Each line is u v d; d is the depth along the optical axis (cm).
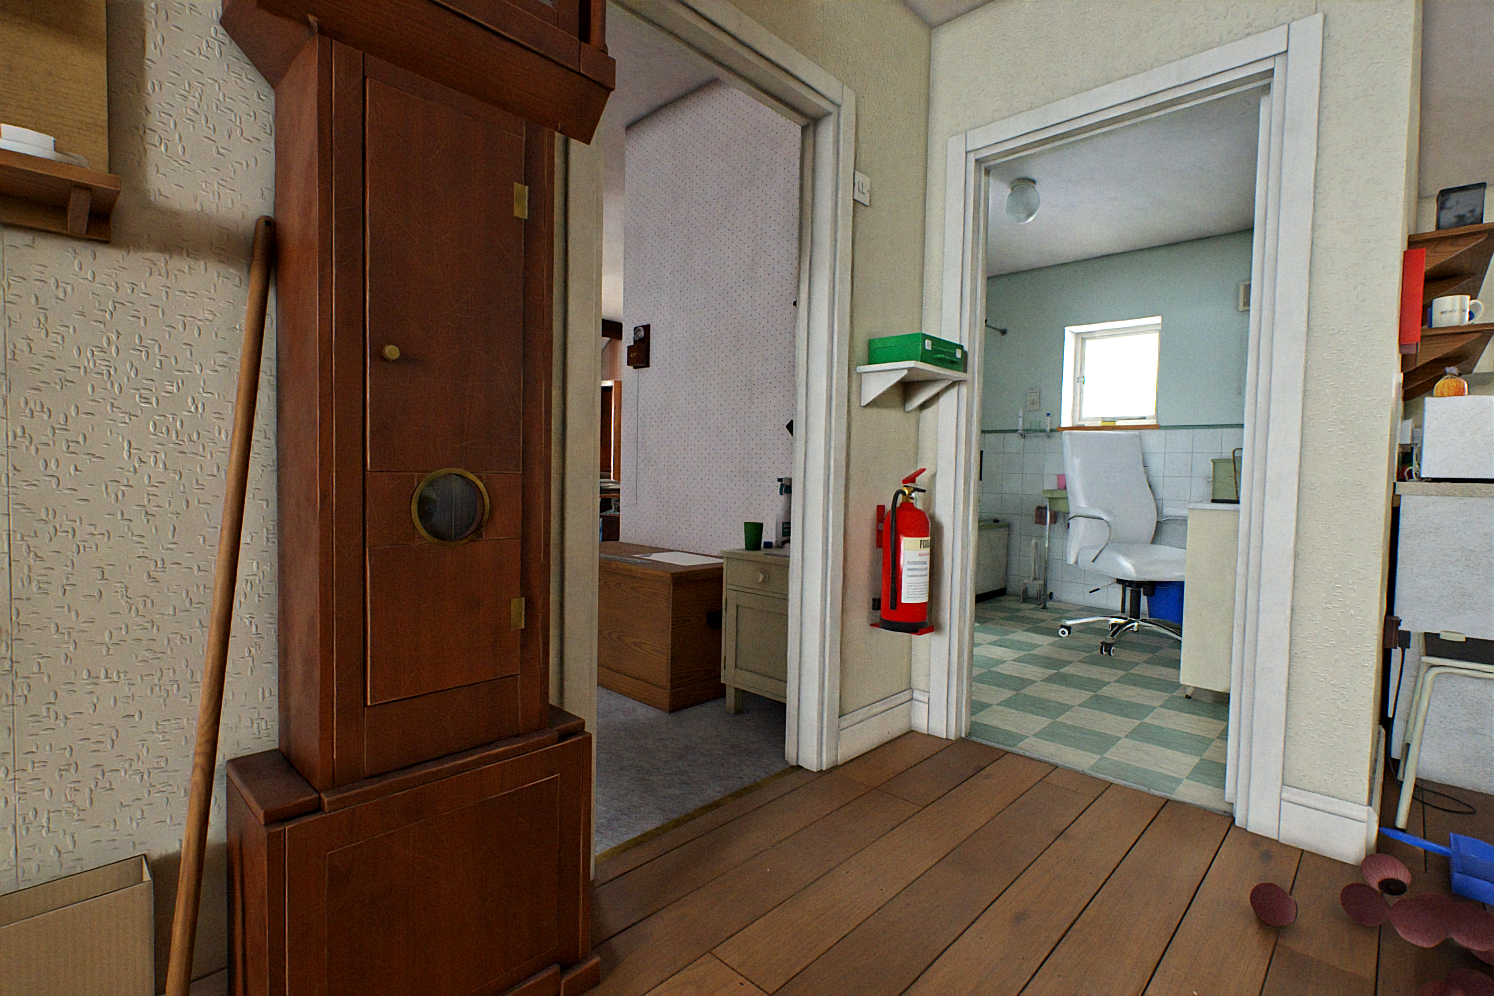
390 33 91.7
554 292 138.2
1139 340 483.0
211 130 98.3
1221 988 123.0
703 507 318.7
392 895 95.9
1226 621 274.3
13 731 86.8
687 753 219.5
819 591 205.8
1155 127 299.5
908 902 145.6
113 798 93.9
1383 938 137.5
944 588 235.2
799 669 210.7
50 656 88.9
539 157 110.3
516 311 107.8
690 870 155.6
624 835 169.8
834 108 200.3
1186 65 184.8
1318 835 168.1
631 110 337.7
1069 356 500.8
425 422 98.7
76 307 89.2
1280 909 138.2
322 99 88.4
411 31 92.7
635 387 352.1
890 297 225.7
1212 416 433.3
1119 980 124.4
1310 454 169.5
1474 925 125.3
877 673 230.0
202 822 89.2
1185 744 235.8
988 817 182.7
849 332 210.4
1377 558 161.4
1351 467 164.3
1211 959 130.4
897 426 232.2
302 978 88.5
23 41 83.5
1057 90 208.9
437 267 98.9
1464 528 205.3
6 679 86.2
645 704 263.8
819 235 203.9
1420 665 201.6
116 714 93.7
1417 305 179.8
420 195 96.8
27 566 87.0
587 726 146.7
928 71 236.5
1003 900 147.1
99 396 91.1
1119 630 358.0
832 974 124.3
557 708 125.0
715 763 212.5
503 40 99.3
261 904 87.1
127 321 92.8
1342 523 165.6
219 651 92.2
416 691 99.4
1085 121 203.6
